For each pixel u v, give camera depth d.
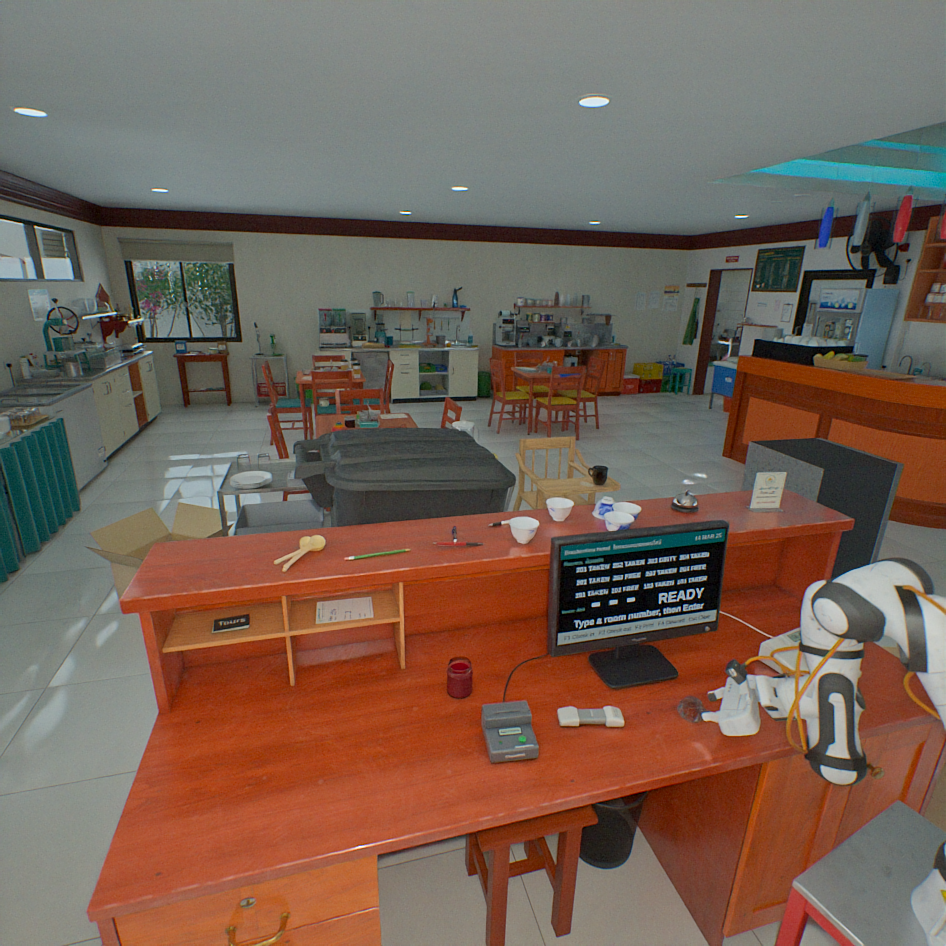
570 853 1.483
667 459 6.080
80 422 4.861
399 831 1.071
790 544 1.930
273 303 8.218
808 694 1.199
